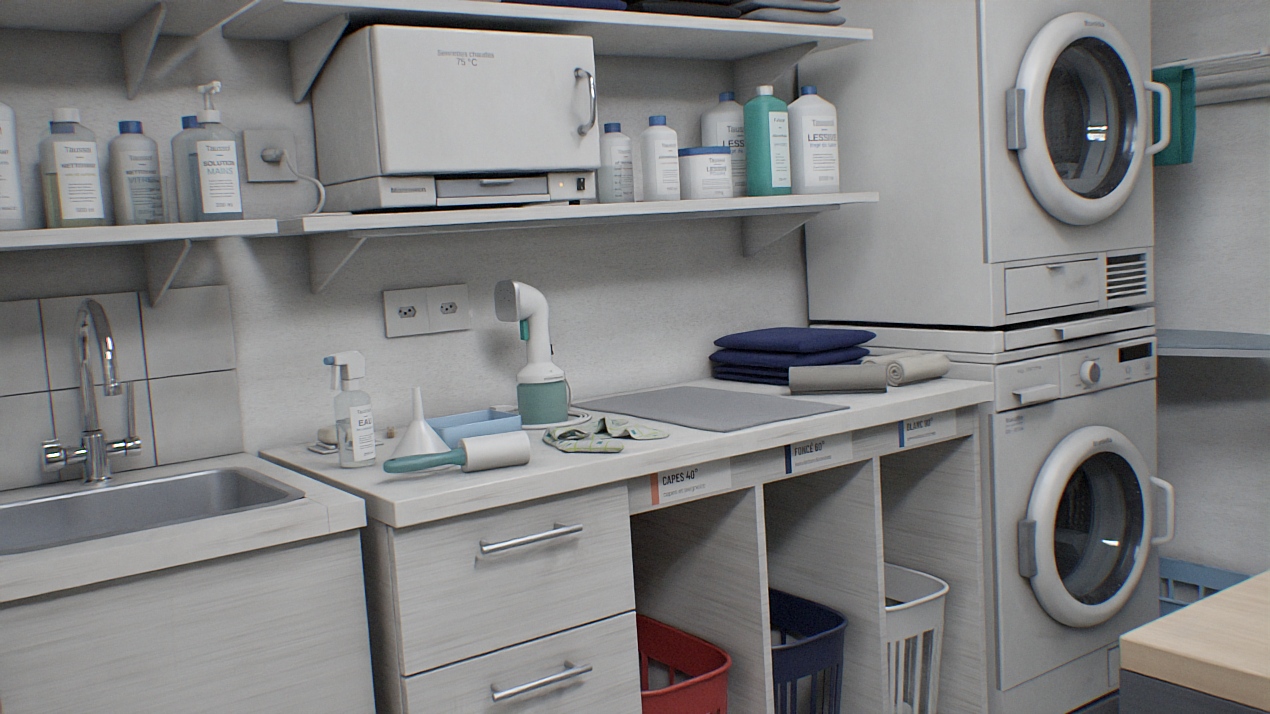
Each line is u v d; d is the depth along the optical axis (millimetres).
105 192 1900
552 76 2009
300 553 1578
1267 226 2887
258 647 1551
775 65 2544
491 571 1697
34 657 1392
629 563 1843
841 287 2697
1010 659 2452
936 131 2422
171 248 1787
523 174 2089
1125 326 2633
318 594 1596
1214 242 3000
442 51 1886
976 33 2314
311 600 1591
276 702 1569
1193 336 2877
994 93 2326
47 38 1839
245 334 2045
